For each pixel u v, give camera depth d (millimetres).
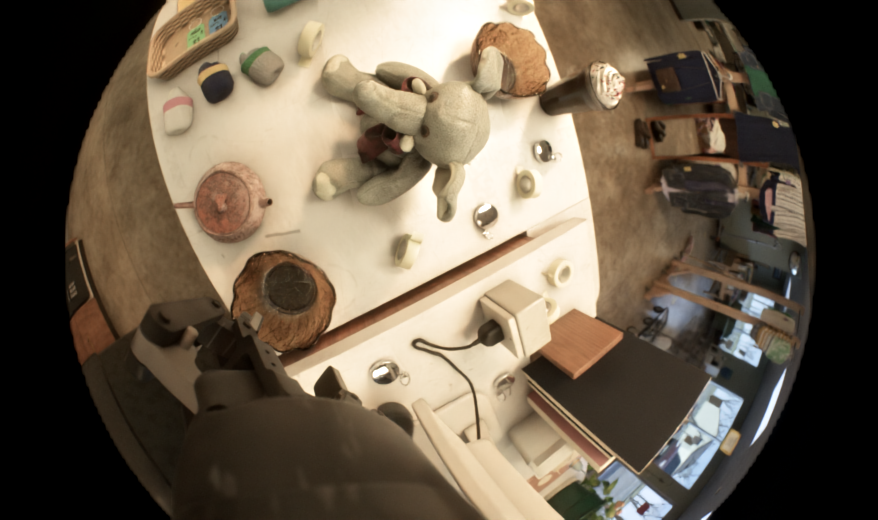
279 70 281
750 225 2679
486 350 466
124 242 730
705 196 1495
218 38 211
